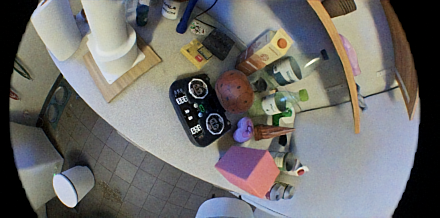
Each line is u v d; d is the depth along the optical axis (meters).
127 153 0.925
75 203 0.298
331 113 0.441
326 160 0.358
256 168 0.204
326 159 0.361
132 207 0.807
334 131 0.387
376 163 0.135
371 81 0.216
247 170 0.210
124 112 0.270
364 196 0.119
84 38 0.212
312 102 0.539
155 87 0.320
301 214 0.301
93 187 0.658
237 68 0.463
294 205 0.356
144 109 0.297
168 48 0.356
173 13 0.348
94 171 0.713
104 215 0.615
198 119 0.316
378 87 0.194
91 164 0.713
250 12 0.348
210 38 0.422
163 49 0.348
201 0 0.372
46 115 0.448
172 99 0.292
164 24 0.362
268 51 0.339
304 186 0.378
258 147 0.455
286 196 0.349
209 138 0.318
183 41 0.386
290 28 0.325
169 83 0.341
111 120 0.249
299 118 0.620
